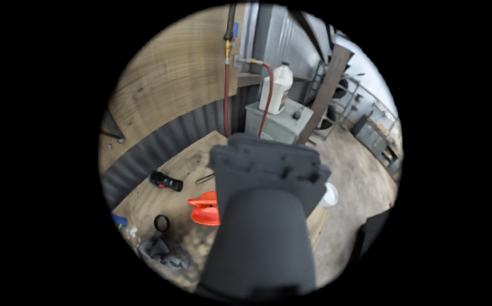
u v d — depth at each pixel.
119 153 0.162
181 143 0.532
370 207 1.028
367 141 2.261
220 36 0.204
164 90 0.214
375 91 1.478
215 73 0.318
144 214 0.209
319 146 1.934
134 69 0.093
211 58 0.257
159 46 0.104
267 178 0.055
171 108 0.273
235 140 0.067
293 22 0.390
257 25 0.300
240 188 0.061
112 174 0.190
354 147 2.242
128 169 0.276
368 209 1.008
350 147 2.183
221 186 0.062
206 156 0.413
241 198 0.055
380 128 1.900
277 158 0.056
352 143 2.365
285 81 0.446
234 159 0.060
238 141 0.067
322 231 0.255
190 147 0.432
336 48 0.373
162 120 0.268
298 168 0.056
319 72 2.286
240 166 0.061
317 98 0.823
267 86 0.464
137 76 0.115
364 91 1.860
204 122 0.577
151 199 0.253
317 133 2.110
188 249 0.188
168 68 0.177
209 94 0.366
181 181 0.301
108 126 0.098
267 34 0.326
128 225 0.149
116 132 0.130
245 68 0.542
